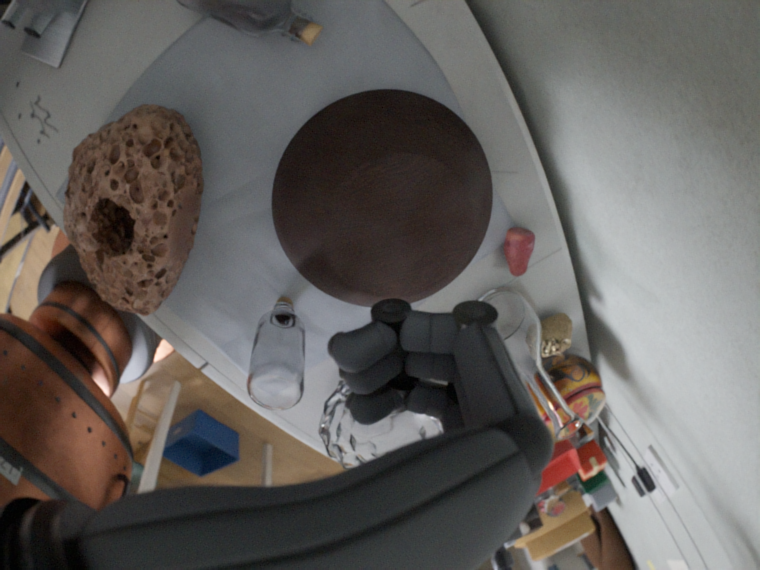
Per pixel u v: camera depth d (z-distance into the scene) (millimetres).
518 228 282
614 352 367
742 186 87
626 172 180
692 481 230
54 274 386
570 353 377
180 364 1263
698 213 129
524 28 178
